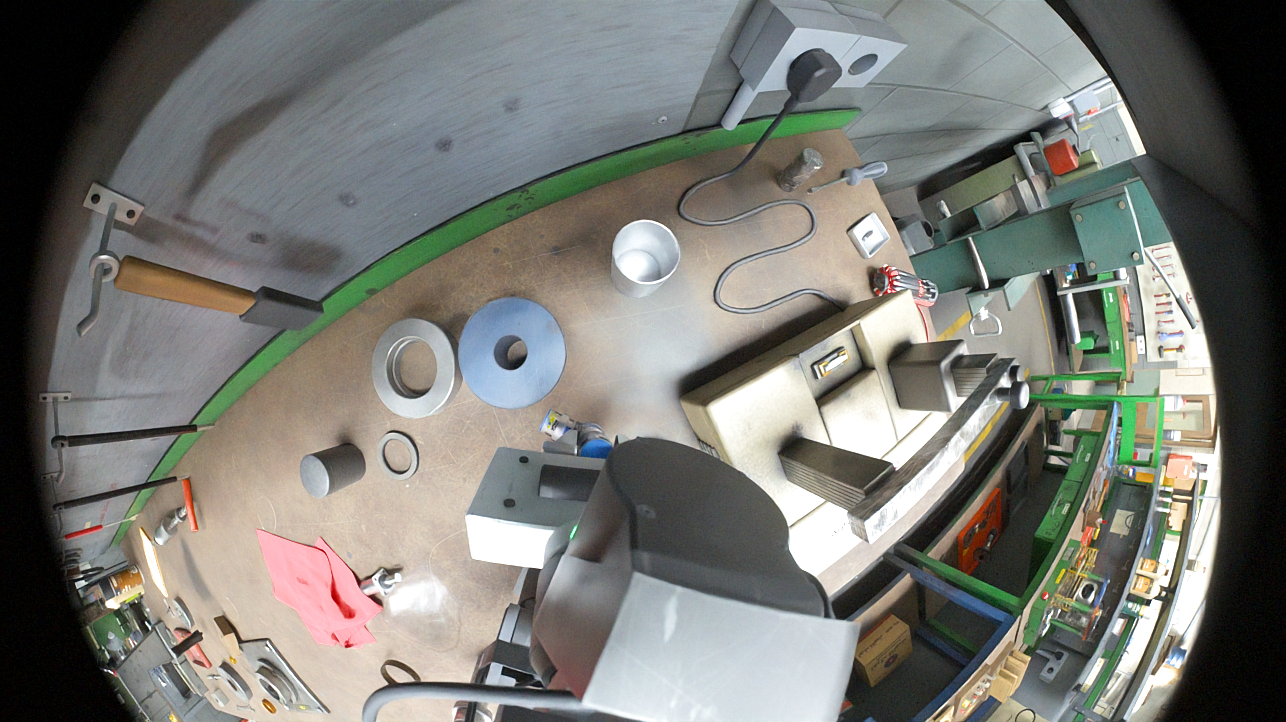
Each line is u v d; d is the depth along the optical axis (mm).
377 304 354
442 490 361
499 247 384
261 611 266
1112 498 843
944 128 649
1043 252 351
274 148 95
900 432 344
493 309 325
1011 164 943
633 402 405
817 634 53
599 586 63
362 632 315
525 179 288
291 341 301
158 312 81
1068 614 498
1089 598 452
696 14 161
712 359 423
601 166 362
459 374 358
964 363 258
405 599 340
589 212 404
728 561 68
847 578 453
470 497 367
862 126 524
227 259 121
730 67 271
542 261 393
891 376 343
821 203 463
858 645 1174
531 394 328
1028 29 168
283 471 312
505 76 160
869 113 468
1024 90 408
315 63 74
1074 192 480
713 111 349
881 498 184
